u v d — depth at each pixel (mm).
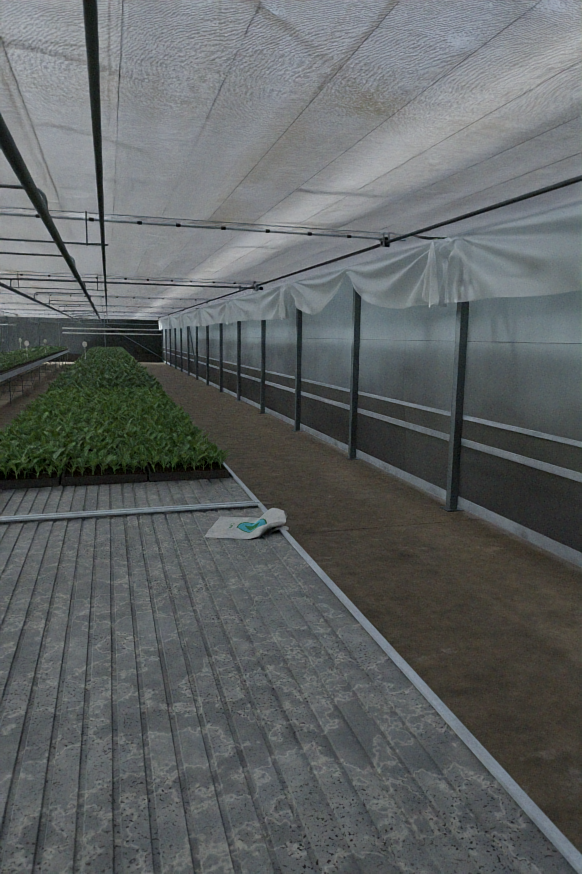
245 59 2259
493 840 1199
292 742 1469
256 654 1887
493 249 5344
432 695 1628
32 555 2679
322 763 1398
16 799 1276
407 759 1416
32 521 3150
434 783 1341
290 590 2351
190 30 2032
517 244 5060
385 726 1535
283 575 2498
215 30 2038
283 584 2407
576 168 3591
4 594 2275
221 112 2795
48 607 2174
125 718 1551
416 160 3502
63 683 1714
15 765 1383
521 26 1990
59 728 1508
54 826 1207
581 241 4465
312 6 1881
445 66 2297
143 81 2462
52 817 1230
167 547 2807
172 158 3524
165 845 1167
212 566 2584
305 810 1258
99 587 2351
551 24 1964
